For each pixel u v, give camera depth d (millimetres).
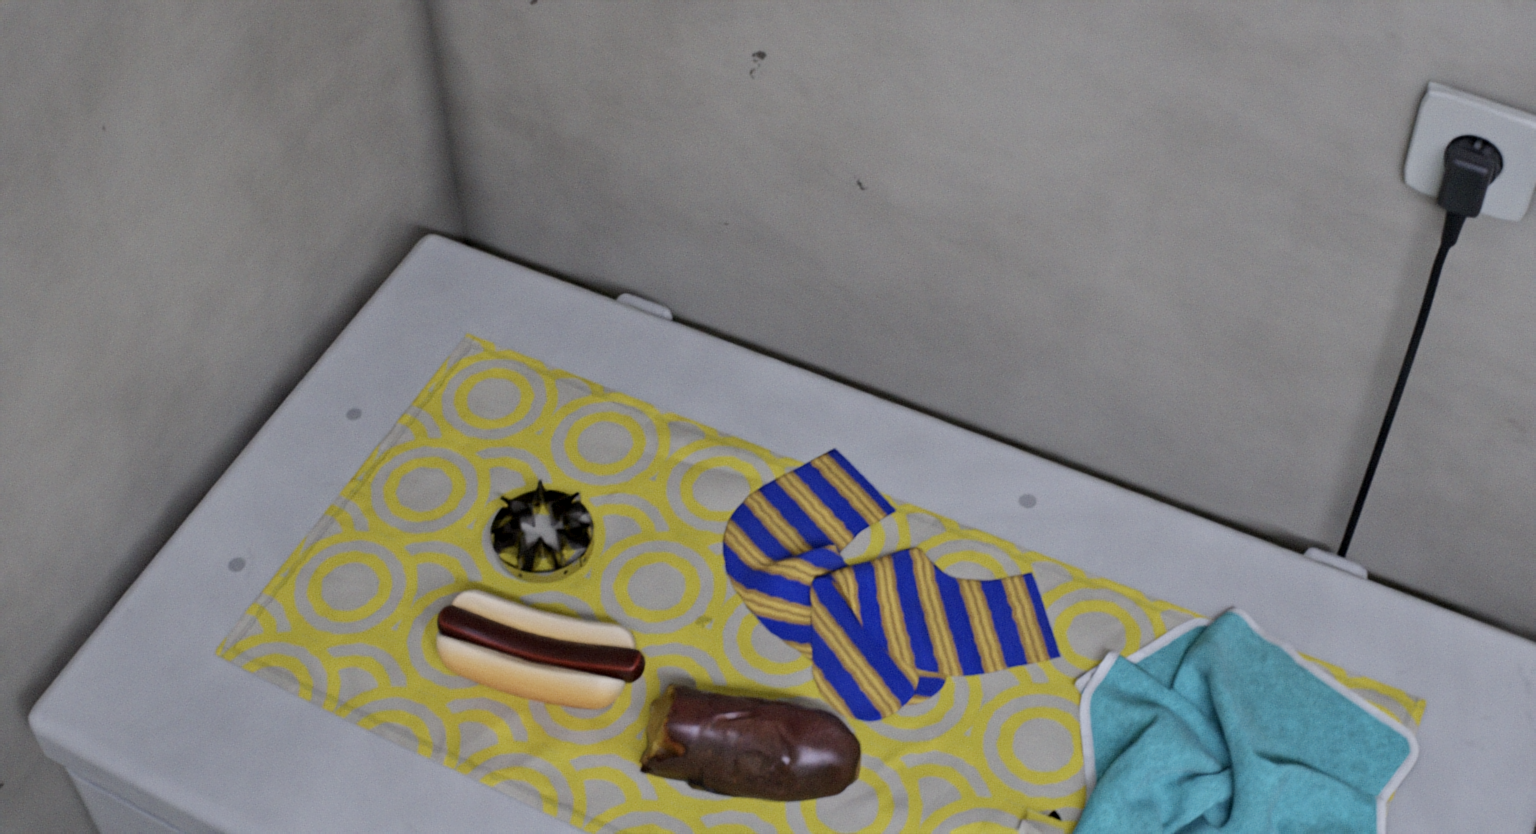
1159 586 1499
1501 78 1288
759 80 1613
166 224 1508
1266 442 1623
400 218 1818
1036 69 1473
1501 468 1519
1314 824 1351
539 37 1698
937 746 1417
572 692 1409
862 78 1560
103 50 1374
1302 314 1512
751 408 1616
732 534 1534
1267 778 1330
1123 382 1654
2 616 1480
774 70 1598
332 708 1448
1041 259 1603
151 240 1498
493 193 1872
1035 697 1440
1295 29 1341
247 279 1631
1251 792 1333
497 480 1576
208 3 1462
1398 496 1593
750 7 1563
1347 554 1667
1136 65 1427
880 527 1539
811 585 1494
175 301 1551
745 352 1655
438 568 1524
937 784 1398
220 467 1687
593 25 1658
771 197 1701
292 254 1679
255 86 1551
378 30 1680
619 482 1572
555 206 1843
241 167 1571
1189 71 1408
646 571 1518
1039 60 1466
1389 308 1467
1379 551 1646
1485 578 1608
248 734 1436
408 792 1404
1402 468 1570
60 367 1449
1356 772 1389
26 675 1531
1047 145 1518
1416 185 1367
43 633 1534
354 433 1610
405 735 1432
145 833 1500
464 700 1450
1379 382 1521
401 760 1420
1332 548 1670
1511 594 1606
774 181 1686
